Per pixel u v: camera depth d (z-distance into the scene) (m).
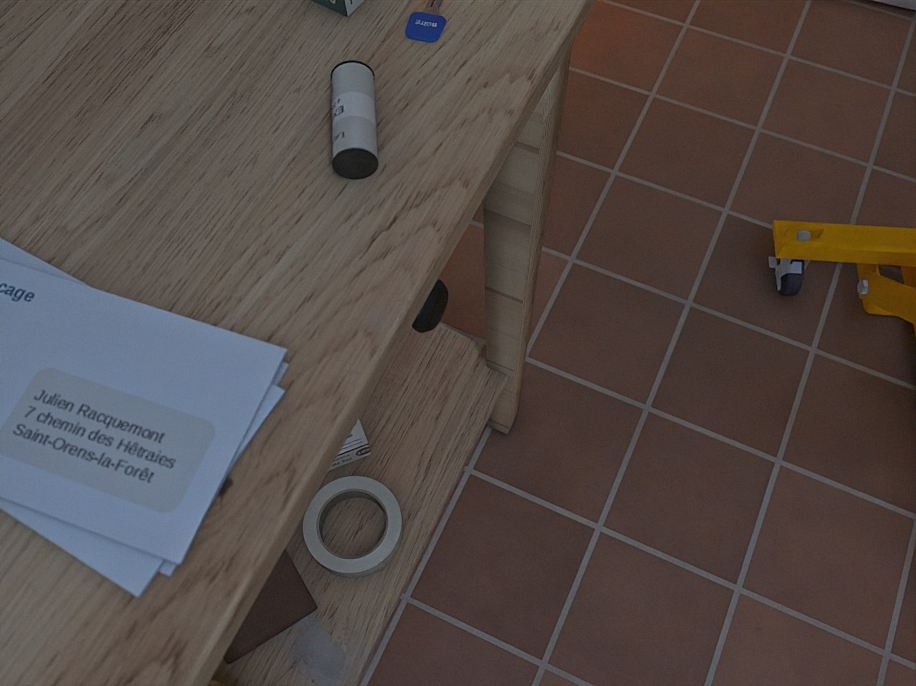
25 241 0.451
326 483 1.011
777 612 1.124
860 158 1.482
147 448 0.388
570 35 0.527
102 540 0.370
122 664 0.349
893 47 1.608
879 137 1.504
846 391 1.273
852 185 1.454
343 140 0.448
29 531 0.376
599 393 1.279
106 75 0.507
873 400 1.265
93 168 0.473
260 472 0.387
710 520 1.184
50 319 0.422
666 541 1.172
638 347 1.314
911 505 1.188
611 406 1.269
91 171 0.472
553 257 1.396
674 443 1.239
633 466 1.224
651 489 1.207
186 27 0.525
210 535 0.374
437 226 0.450
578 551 1.167
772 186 1.456
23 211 0.460
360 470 1.018
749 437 1.241
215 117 0.489
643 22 1.650
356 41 0.516
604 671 1.093
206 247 0.446
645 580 1.147
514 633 1.118
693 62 1.597
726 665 1.094
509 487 1.212
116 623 0.357
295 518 0.388
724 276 1.372
